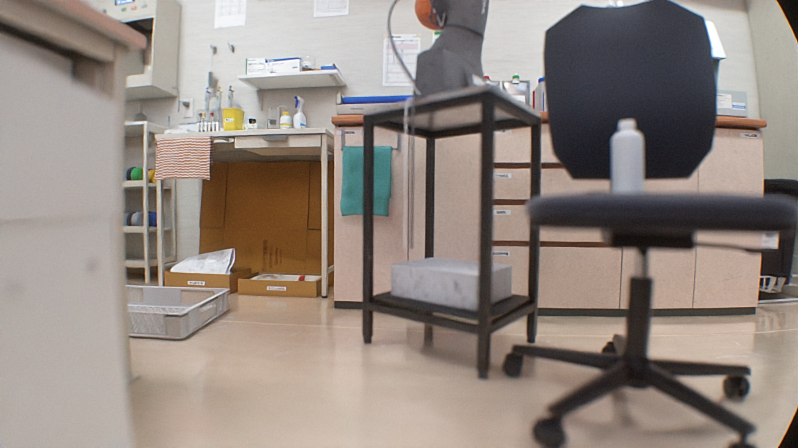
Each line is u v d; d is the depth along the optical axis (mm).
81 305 445
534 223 702
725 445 600
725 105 1436
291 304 1723
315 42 2247
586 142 972
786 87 1669
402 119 1254
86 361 449
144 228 2130
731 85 1945
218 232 2250
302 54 2260
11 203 318
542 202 674
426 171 1471
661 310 1484
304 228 2185
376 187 1550
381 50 2199
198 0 2335
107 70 857
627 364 772
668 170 920
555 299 1533
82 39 756
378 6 2191
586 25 1011
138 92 2255
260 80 2122
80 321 441
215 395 858
